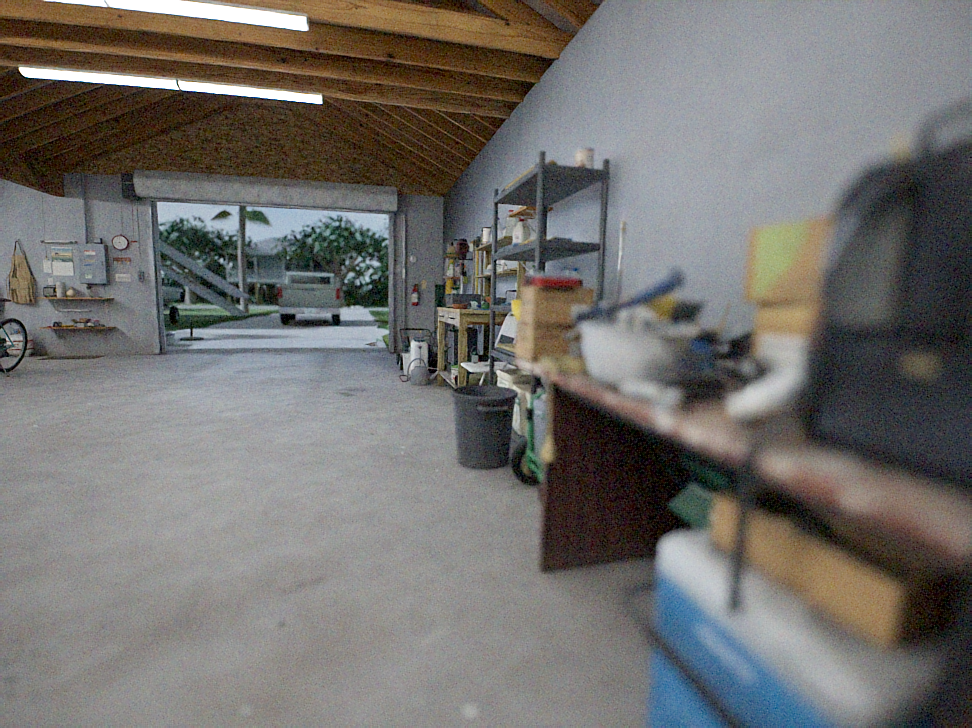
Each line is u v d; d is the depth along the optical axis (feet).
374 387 16.719
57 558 5.363
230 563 5.447
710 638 2.607
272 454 9.327
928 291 1.864
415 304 27.217
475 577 5.335
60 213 22.471
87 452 9.059
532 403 7.719
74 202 22.563
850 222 2.032
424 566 5.532
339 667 3.942
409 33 10.200
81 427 10.745
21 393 14.160
